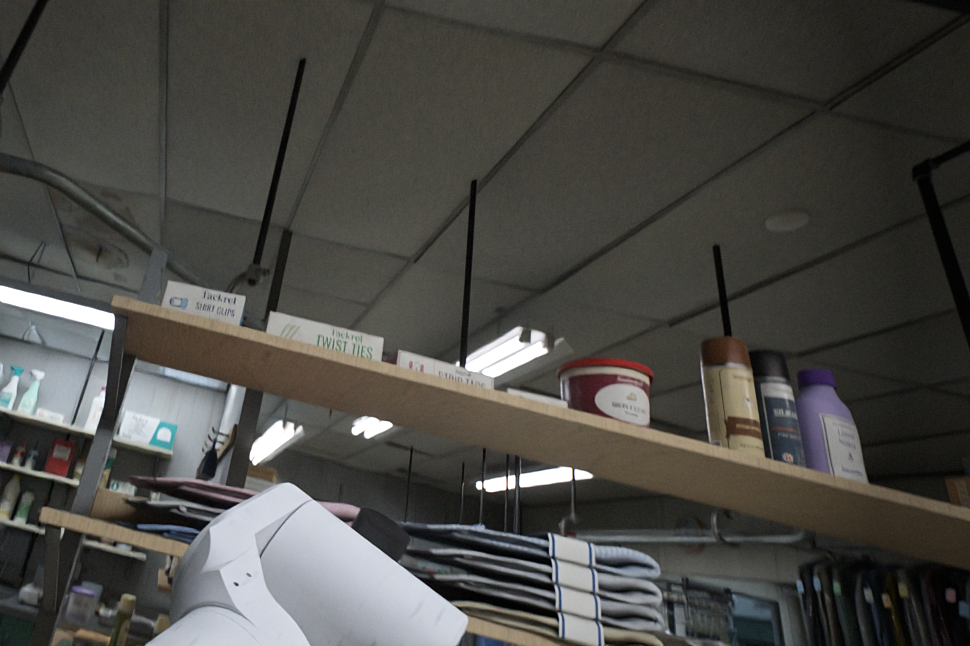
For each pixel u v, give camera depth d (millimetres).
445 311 2981
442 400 842
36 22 1139
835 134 1553
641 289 2373
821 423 942
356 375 830
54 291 3223
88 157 2432
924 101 1406
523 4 1414
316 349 803
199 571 261
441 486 7274
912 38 1296
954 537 862
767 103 1522
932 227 1284
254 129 2026
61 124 2257
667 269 2207
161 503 698
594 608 689
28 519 3296
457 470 6257
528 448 961
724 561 4560
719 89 1518
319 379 887
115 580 3211
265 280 3164
